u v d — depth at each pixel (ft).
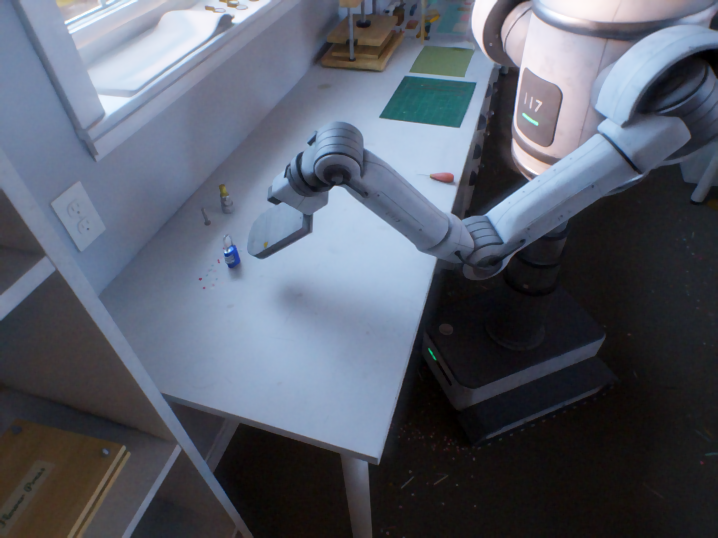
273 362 2.632
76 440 2.171
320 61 5.623
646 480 4.777
